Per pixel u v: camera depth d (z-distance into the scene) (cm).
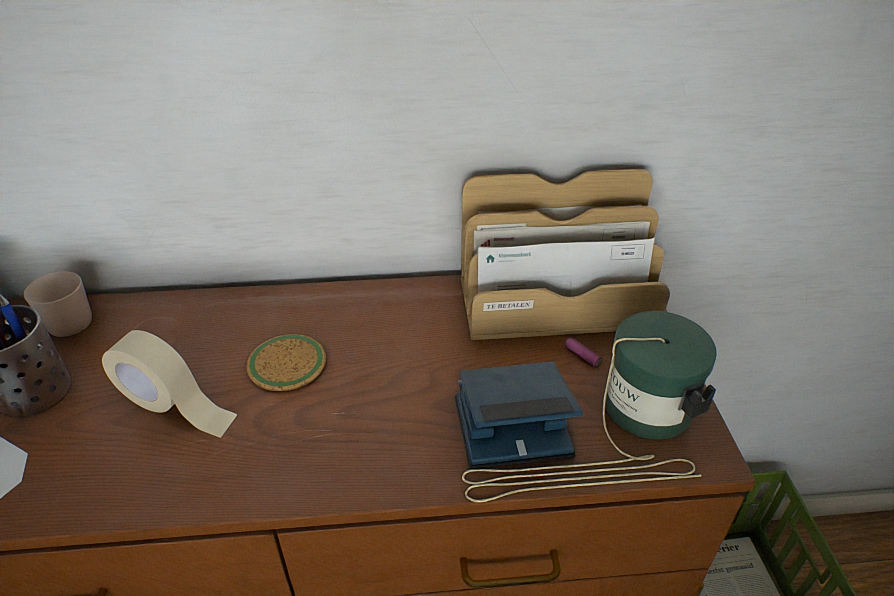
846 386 124.3
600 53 80.0
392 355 84.1
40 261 91.2
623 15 77.4
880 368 121.9
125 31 73.5
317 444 73.5
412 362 83.2
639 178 87.5
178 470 70.8
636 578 80.3
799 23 79.9
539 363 75.5
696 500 70.7
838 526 148.7
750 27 79.7
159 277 94.6
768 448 134.5
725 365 117.5
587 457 72.3
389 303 91.8
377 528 68.4
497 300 82.4
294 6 73.5
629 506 70.2
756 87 84.6
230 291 93.7
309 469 70.9
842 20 80.2
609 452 72.8
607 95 83.5
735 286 105.8
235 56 76.3
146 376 77.9
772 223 98.6
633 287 83.1
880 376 123.4
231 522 66.2
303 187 87.7
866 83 85.7
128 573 69.5
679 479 70.2
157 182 85.3
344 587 75.3
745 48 81.3
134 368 77.0
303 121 82.0
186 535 66.6
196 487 69.2
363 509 67.3
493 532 70.9
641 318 74.1
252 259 94.1
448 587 77.5
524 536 72.0
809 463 139.3
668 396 69.5
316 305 91.4
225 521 66.2
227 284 96.5
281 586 73.9
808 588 127.5
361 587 75.7
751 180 93.5
